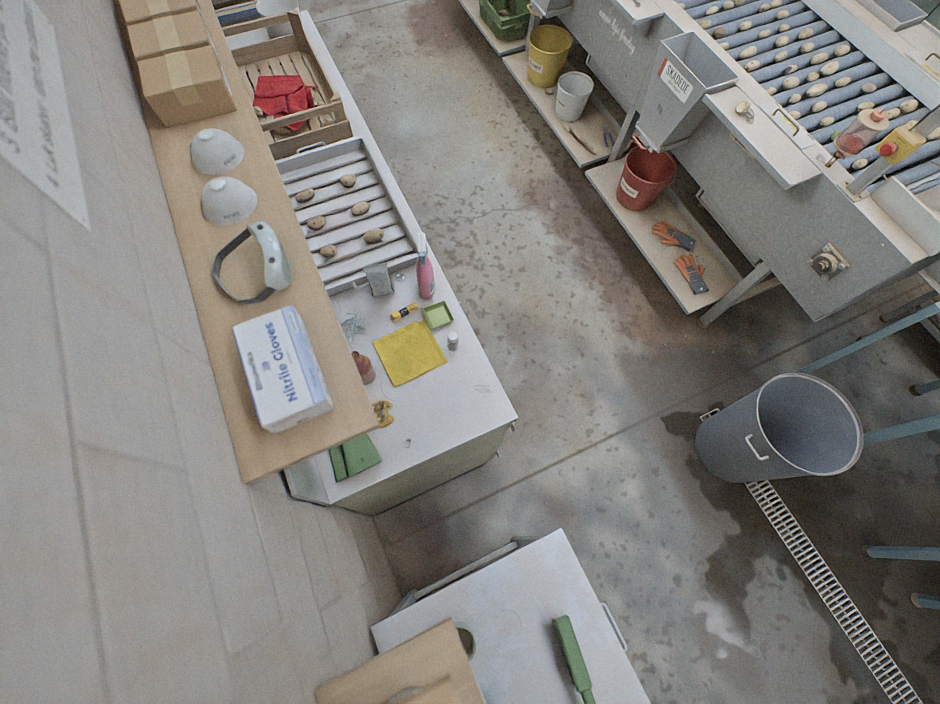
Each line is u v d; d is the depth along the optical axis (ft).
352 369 2.901
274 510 2.940
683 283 7.700
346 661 3.099
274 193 3.438
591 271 8.758
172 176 3.477
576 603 3.925
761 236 6.417
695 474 7.297
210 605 1.812
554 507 7.044
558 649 3.789
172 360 2.383
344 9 11.692
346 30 11.368
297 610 2.640
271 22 6.077
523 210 9.295
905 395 7.922
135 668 1.318
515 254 8.867
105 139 2.725
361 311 4.979
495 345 8.095
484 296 8.481
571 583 3.985
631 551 6.826
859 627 6.555
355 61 10.928
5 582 1.053
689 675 6.230
